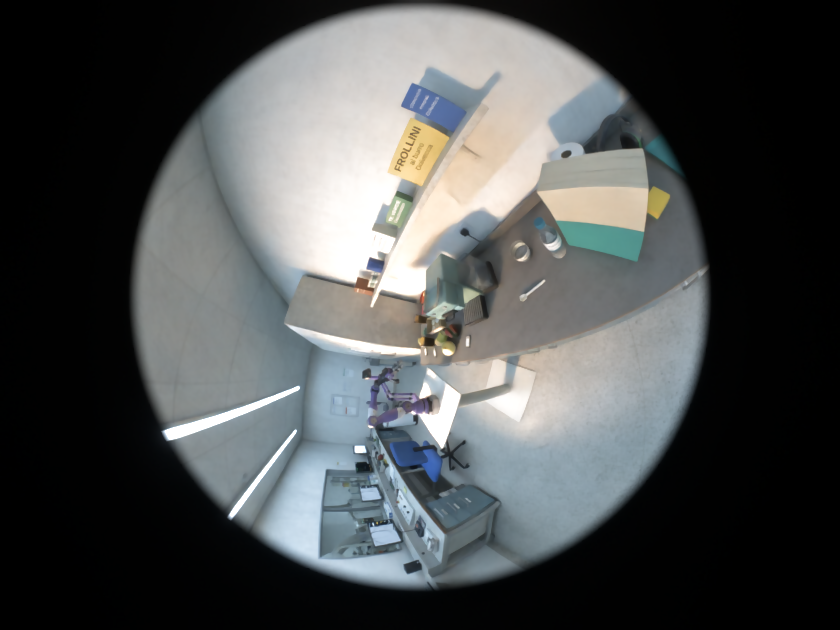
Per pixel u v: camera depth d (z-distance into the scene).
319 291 1.078
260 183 0.368
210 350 0.379
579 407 0.529
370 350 1.588
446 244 0.841
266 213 0.527
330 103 0.197
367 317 1.193
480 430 1.233
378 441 2.138
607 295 0.225
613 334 0.477
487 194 0.543
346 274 1.115
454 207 0.624
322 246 0.831
